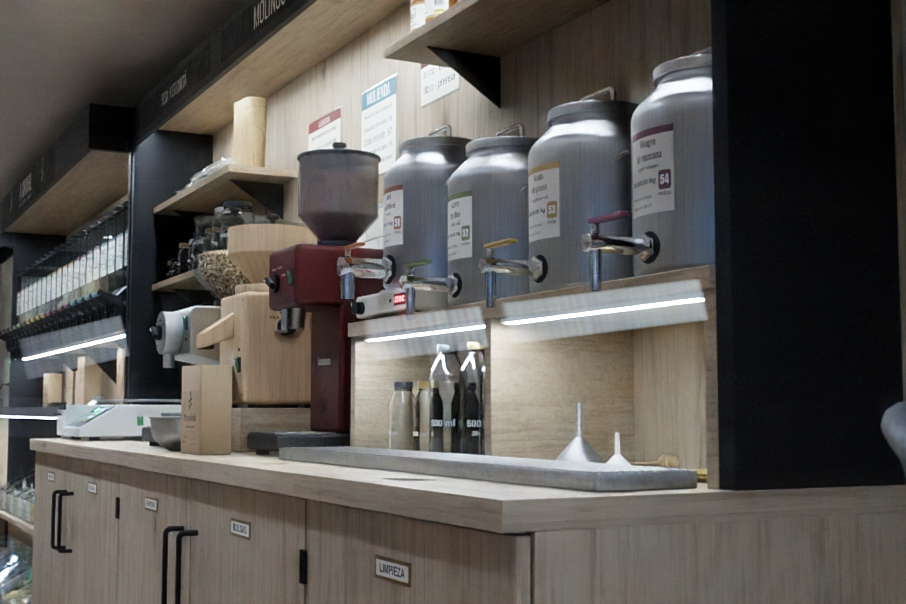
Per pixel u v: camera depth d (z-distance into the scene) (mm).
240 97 3869
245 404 2878
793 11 1535
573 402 2030
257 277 2920
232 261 2963
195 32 4082
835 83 1559
